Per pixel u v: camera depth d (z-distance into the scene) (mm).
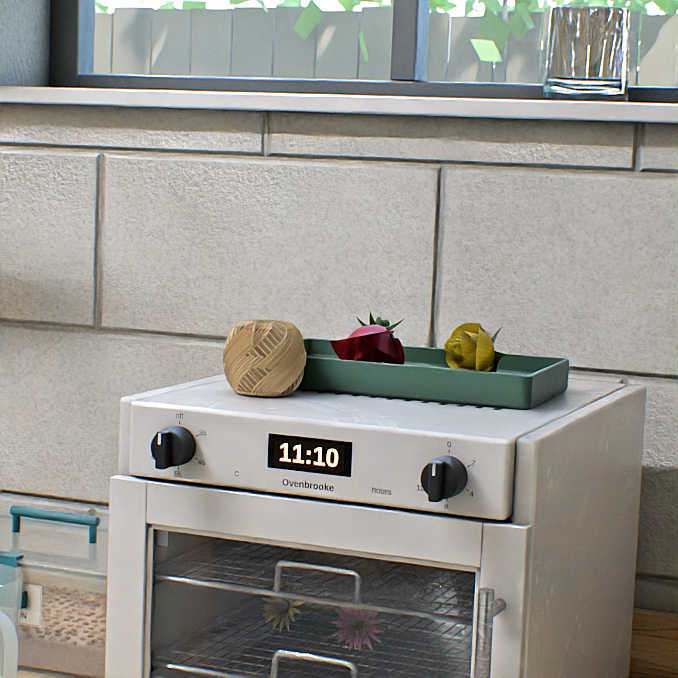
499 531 1292
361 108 1760
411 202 1769
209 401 1419
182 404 1396
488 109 1709
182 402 1407
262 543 1375
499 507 1291
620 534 1581
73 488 1955
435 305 1769
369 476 1329
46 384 1957
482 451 1292
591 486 1460
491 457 1290
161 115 1871
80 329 1933
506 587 1294
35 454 1970
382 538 1330
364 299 1799
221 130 1845
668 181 1667
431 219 1763
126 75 2008
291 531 1359
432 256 1766
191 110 1856
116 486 1416
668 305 1677
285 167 1820
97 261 1917
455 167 1748
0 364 1978
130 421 1408
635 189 1680
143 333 1903
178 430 1375
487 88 1842
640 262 1684
